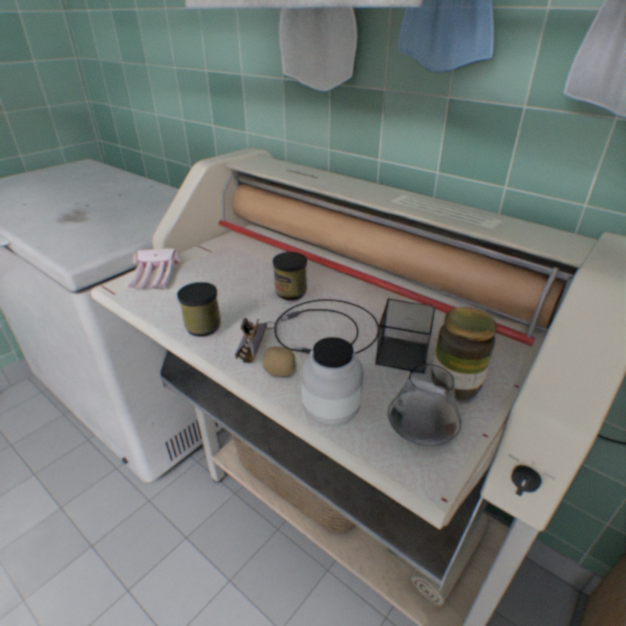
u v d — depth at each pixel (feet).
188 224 3.284
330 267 2.862
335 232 2.934
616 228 2.551
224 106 4.134
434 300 2.481
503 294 2.357
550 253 2.136
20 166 5.291
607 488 3.370
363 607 3.888
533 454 1.909
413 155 3.158
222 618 3.805
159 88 4.618
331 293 2.822
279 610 3.863
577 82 2.201
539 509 2.029
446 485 1.676
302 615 3.832
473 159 2.900
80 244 3.597
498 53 2.529
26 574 4.078
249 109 3.952
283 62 3.291
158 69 4.490
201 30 3.884
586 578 3.886
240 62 3.771
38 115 5.240
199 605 3.888
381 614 3.842
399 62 2.916
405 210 2.581
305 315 2.615
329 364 1.771
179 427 4.787
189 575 4.100
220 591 3.988
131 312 2.633
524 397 1.860
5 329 5.848
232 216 3.596
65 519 4.539
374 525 2.701
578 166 2.533
